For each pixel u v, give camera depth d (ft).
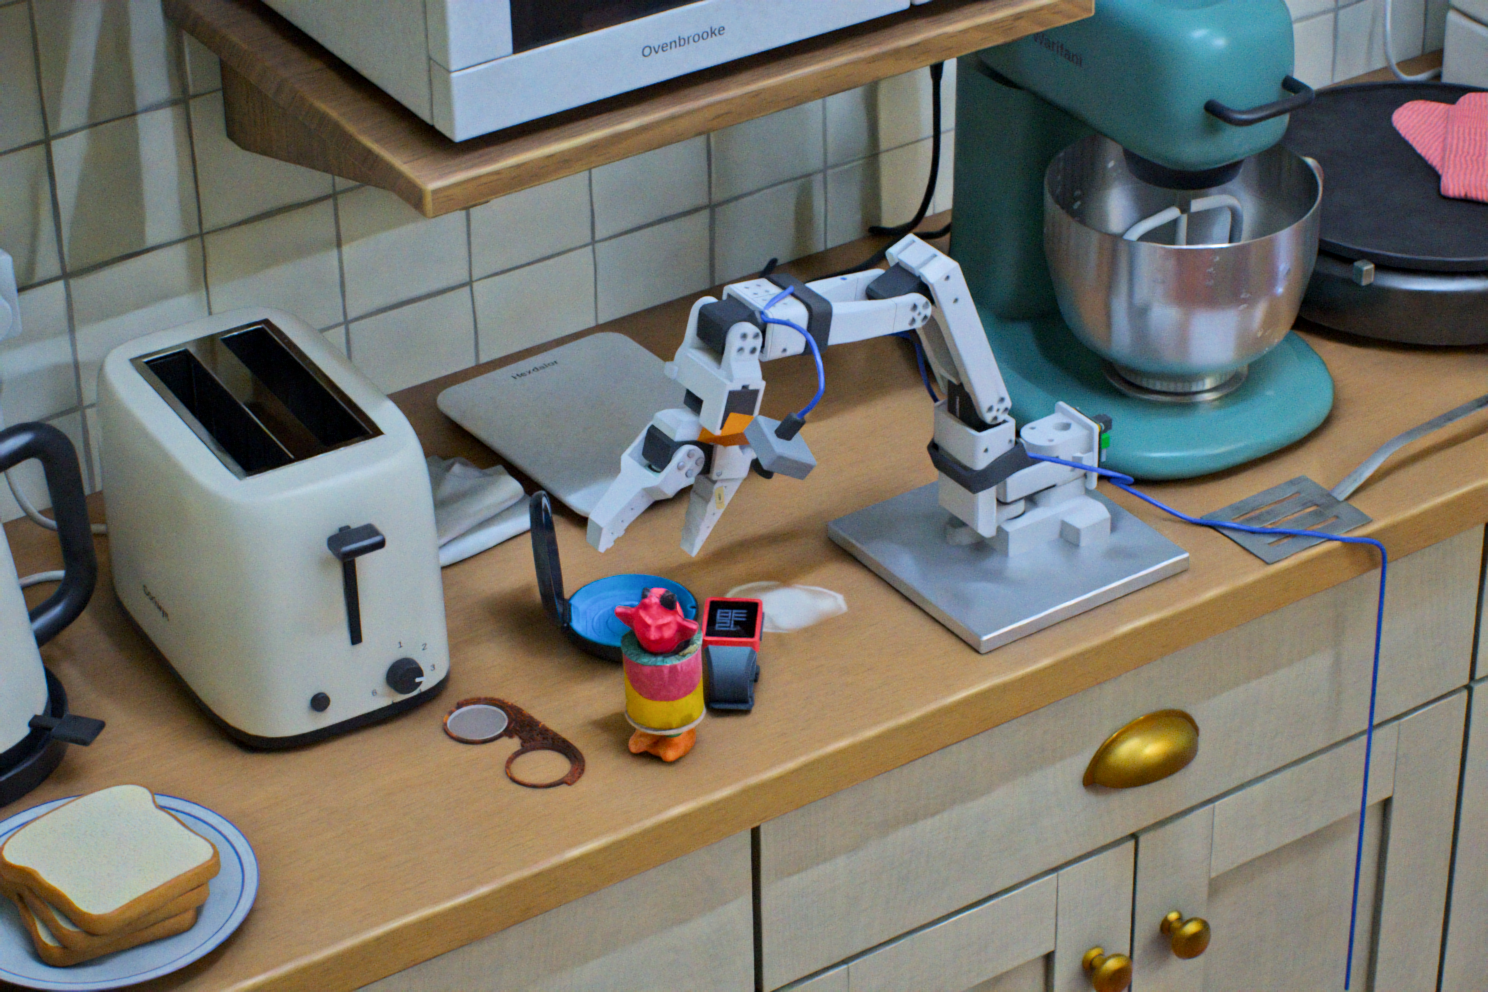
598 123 7.569
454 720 7.919
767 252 9.614
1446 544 8.793
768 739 7.836
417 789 7.708
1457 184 9.316
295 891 7.418
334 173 8.036
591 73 7.510
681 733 7.762
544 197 9.124
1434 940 9.506
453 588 8.363
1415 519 8.576
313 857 7.514
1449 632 8.954
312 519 7.576
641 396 8.967
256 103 8.297
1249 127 8.364
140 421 7.808
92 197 8.390
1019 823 8.358
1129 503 8.612
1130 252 8.415
